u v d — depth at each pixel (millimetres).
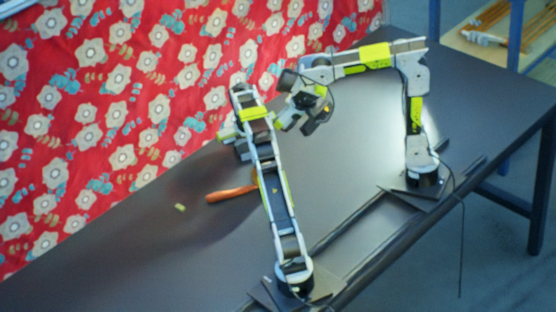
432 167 2295
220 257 2262
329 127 2658
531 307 2967
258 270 2210
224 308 2121
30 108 2115
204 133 2633
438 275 3126
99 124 2303
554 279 3055
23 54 2036
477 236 3261
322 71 2088
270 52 2707
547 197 2964
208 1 2414
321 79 2104
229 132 2447
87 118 2263
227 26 2513
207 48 2489
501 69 2809
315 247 2226
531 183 3462
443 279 3109
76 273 2270
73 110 2217
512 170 3536
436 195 2305
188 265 2250
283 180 2093
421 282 3108
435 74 2826
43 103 2138
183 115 2531
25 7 1965
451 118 2630
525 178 3489
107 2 2155
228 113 2678
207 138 2653
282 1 2649
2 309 2195
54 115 2178
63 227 2360
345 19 2929
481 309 2982
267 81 2755
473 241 3242
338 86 2829
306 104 2186
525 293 3018
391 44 2106
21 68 2048
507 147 2498
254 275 2198
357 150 2555
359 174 2468
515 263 3133
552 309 2951
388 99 2742
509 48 3109
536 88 2707
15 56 2022
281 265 2011
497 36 3409
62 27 2086
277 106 2775
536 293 3013
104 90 2267
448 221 3340
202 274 2220
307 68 2161
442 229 3309
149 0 2254
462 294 3044
